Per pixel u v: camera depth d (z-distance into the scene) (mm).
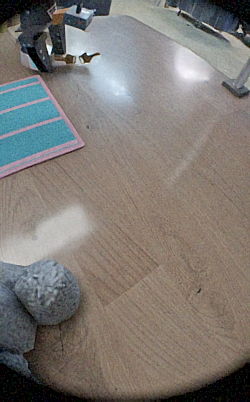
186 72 454
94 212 236
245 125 380
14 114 293
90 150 283
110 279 201
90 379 151
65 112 316
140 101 360
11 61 380
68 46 441
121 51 461
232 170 307
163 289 203
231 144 340
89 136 296
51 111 307
